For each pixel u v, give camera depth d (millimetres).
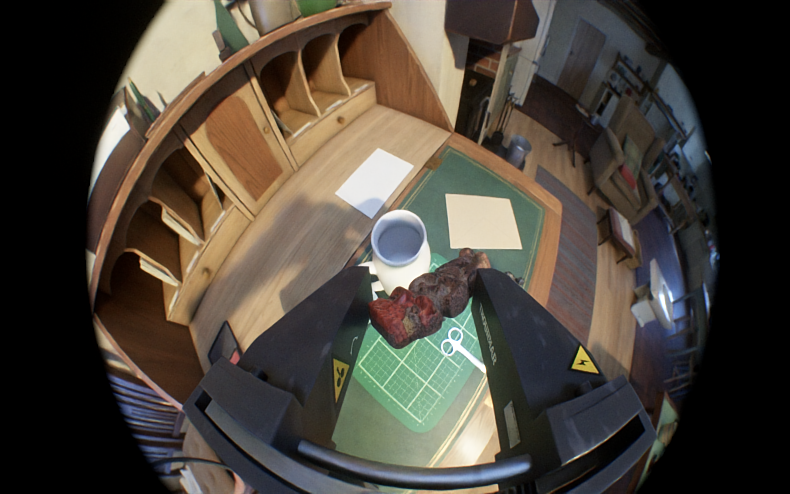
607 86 1710
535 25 509
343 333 64
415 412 226
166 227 231
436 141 461
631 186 871
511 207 373
